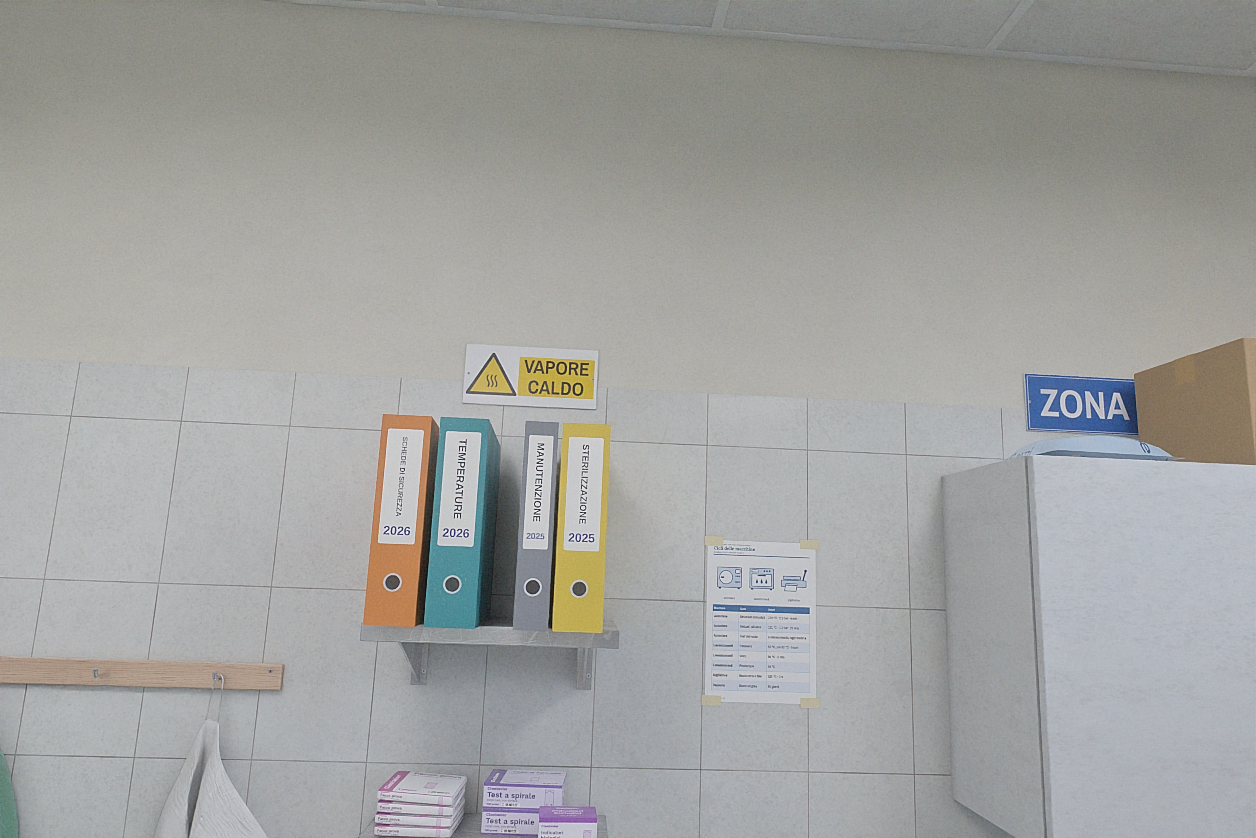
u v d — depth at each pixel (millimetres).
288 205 1583
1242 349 1341
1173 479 1268
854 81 1717
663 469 1539
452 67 1660
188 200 1571
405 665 1444
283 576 1457
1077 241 1686
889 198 1674
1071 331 1649
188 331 1526
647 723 1454
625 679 1465
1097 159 1724
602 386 1562
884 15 1636
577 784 1428
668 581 1502
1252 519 1265
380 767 1411
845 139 1691
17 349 1498
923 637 1516
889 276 1643
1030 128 1726
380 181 1605
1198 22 1623
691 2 1619
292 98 1624
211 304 1538
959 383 1612
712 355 1588
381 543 1190
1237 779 1191
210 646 1427
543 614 1188
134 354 1511
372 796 1402
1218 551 1252
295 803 1391
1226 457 1361
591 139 1652
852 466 1565
